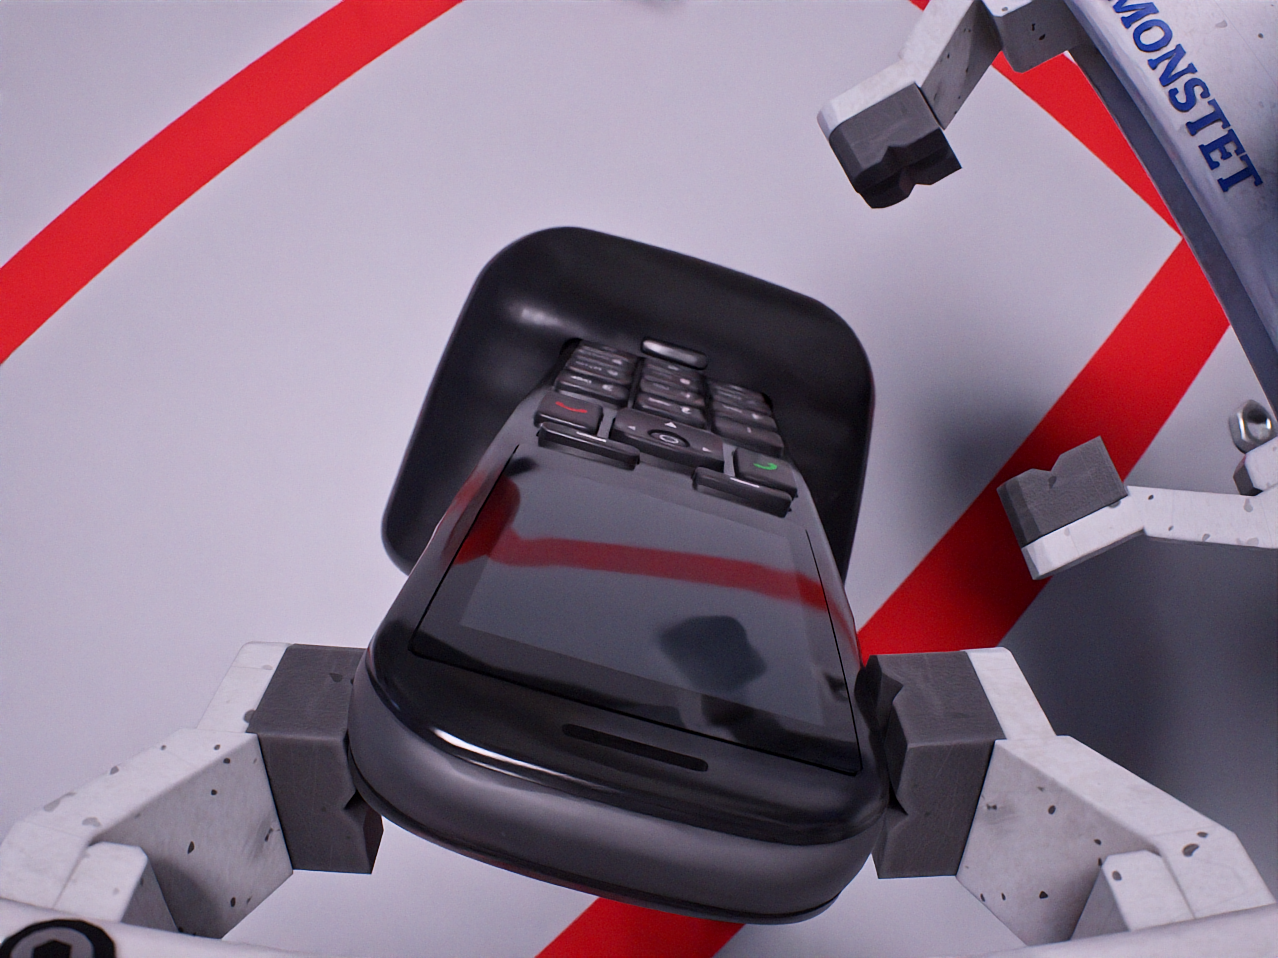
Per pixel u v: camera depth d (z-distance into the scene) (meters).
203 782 0.079
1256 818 0.299
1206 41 0.117
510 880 0.284
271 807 0.087
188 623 0.301
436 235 0.344
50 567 0.302
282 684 0.091
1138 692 0.311
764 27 0.381
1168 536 0.124
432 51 0.369
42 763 0.283
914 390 0.337
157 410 0.320
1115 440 0.337
